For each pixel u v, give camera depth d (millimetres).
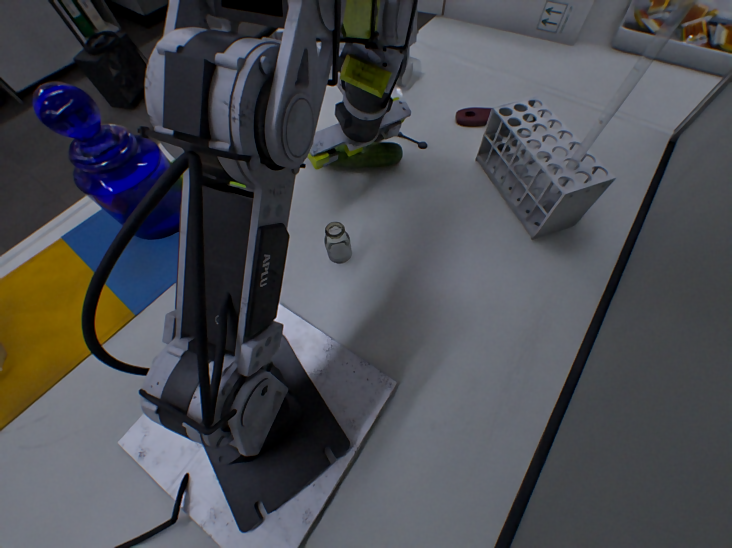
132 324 431
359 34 239
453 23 759
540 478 322
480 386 383
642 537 182
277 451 340
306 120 190
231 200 198
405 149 570
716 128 417
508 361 395
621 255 461
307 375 375
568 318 419
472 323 419
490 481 339
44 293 454
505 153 484
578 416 323
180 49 158
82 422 376
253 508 318
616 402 277
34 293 454
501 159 533
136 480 348
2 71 1993
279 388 288
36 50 2064
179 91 154
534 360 395
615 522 205
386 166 552
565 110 606
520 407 371
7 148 1935
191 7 179
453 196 517
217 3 182
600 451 260
